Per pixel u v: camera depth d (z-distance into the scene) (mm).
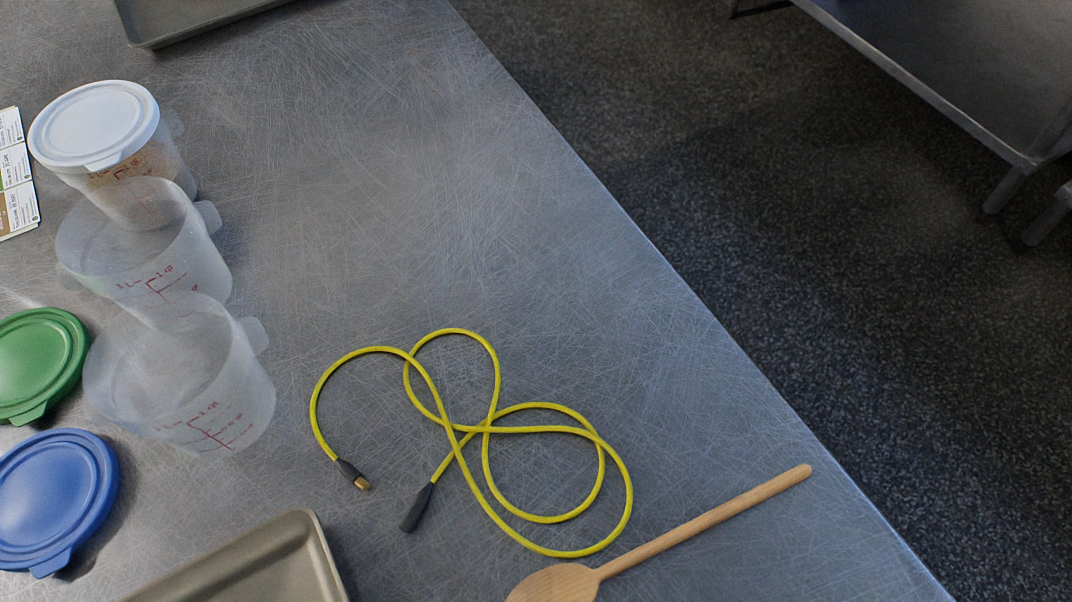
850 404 1562
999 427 1516
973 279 1728
